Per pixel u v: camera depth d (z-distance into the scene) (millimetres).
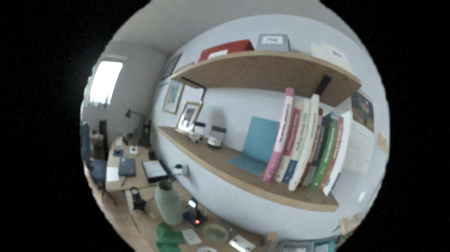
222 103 521
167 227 229
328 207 86
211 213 490
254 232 370
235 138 473
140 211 203
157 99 1185
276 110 388
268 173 208
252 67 258
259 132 370
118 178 261
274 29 367
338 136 151
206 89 592
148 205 294
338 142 150
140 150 867
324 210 90
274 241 290
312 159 180
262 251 194
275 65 209
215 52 304
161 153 937
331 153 158
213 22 599
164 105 931
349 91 108
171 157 786
